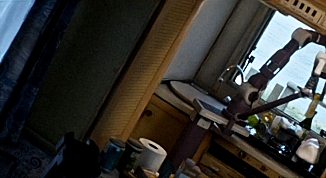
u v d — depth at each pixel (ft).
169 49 10.873
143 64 10.455
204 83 16.596
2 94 9.433
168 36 10.625
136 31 9.969
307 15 14.790
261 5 16.126
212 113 13.470
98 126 10.305
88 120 10.173
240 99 13.665
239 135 14.393
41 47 9.793
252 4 16.280
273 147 14.886
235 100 13.679
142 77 10.651
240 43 16.261
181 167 10.082
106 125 10.547
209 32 15.921
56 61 10.293
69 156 7.147
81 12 10.183
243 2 16.334
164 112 14.660
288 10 14.909
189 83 16.462
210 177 14.405
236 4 16.346
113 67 10.065
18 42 9.425
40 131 10.372
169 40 10.738
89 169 7.151
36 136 10.344
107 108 10.236
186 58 15.632
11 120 9.974
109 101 10.208
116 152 10.315
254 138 14.313
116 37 10.048
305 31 13.691
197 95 15.403
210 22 15.660
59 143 7.283
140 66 10.420
